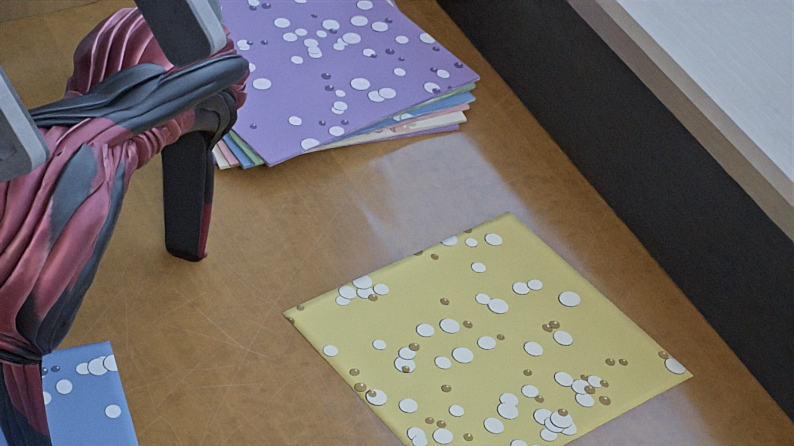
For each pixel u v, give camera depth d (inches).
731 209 36.86
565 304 31.04
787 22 32.02
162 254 31.46
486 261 31.76
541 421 28.94
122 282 30.87
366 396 29.15
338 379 29.42
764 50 31.33
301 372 29.49
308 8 36.47
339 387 29.28
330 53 35.35
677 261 39.45
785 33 31.76
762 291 36.58
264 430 28.49
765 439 28.93
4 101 18.25
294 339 30.06
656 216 39.79
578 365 29.94
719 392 29.66
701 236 38.23
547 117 43.42
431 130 34.38
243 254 31.57
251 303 30.65
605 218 32.83
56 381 29.03
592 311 30.94
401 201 32.88
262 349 29.84
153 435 28.29
